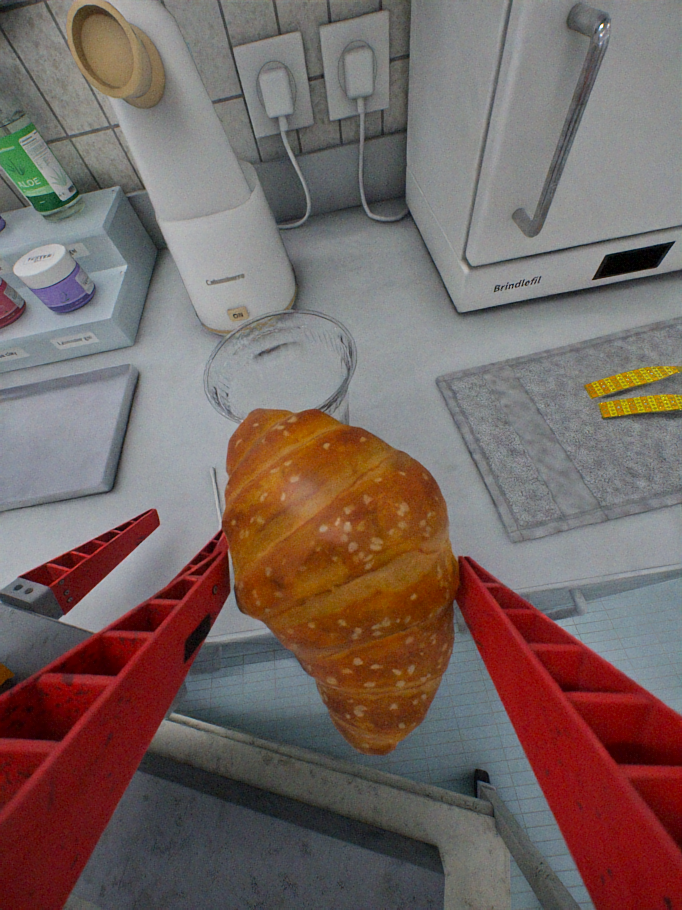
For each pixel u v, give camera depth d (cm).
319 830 62.7
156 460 35.8
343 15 39.7
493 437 31.4
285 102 42.8
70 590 22.6
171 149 28.6
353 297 44.6
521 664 8.1
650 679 90.9
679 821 5.4
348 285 45.9
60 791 5.5
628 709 6.7
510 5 21.5
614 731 6.8
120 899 61.1
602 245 34.0
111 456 35.3
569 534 26.8
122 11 22.5
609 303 38.1
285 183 51.9
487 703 93.0
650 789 5.3
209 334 44.8
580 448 29.8
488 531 27.8
